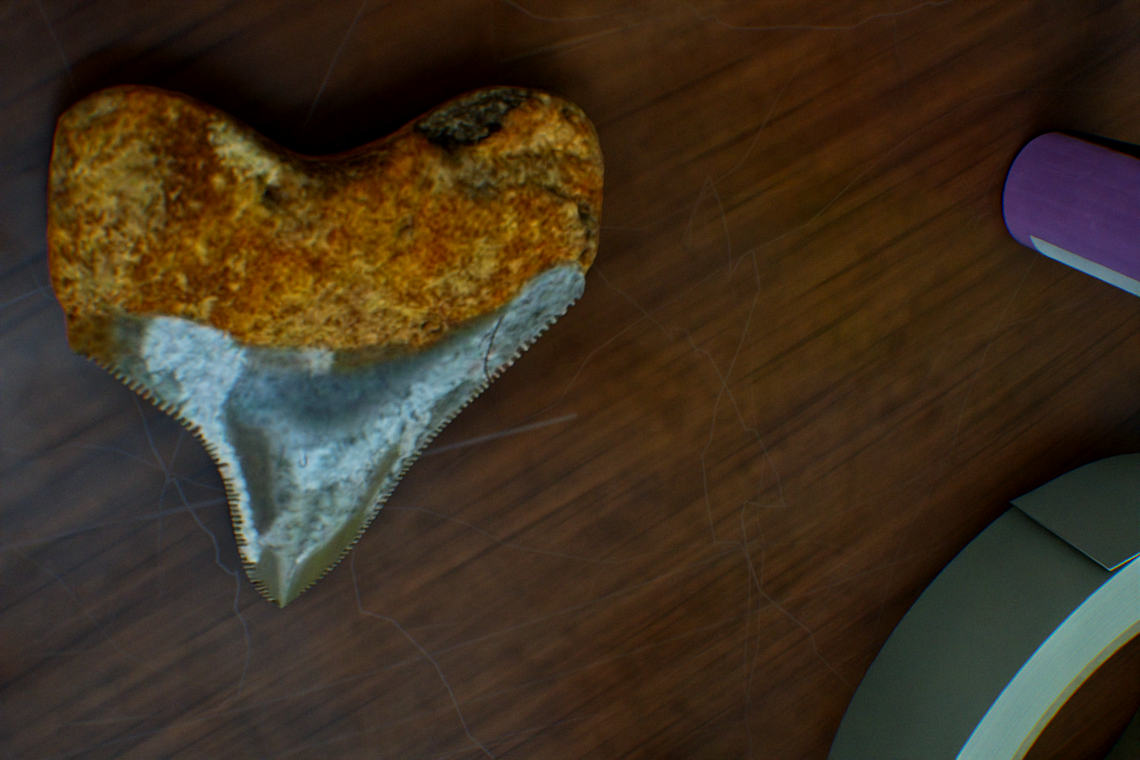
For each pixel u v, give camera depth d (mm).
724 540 178
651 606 176
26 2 111
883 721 198
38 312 124
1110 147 171
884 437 184
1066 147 168
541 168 129
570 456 160
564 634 171
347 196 120
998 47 165
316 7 125
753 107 152
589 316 153
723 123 151
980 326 184
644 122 146
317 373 129
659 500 169
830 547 188
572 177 131
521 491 159
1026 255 183
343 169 120
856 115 159
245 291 119
